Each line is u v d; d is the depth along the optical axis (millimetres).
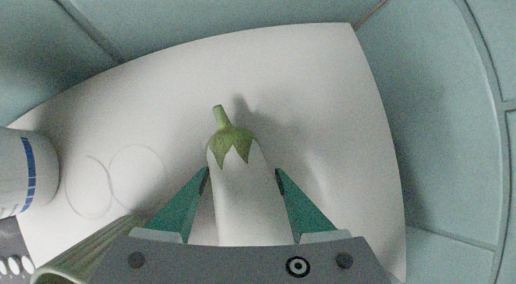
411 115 235
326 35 219
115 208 164
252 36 200
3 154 77
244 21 206
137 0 118
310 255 55
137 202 169
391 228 223
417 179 248
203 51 189
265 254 56
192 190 117
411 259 272
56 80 151
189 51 187
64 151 155
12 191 83
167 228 82
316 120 207
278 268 50
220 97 190
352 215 210
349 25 228
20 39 74
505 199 103
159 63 180
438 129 193
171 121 180
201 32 202
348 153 213
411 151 251
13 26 60
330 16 234
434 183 215
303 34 212
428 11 146
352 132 216
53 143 151
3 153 77
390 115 278
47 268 51
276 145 198
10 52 75
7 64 81
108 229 112
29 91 133
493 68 98
